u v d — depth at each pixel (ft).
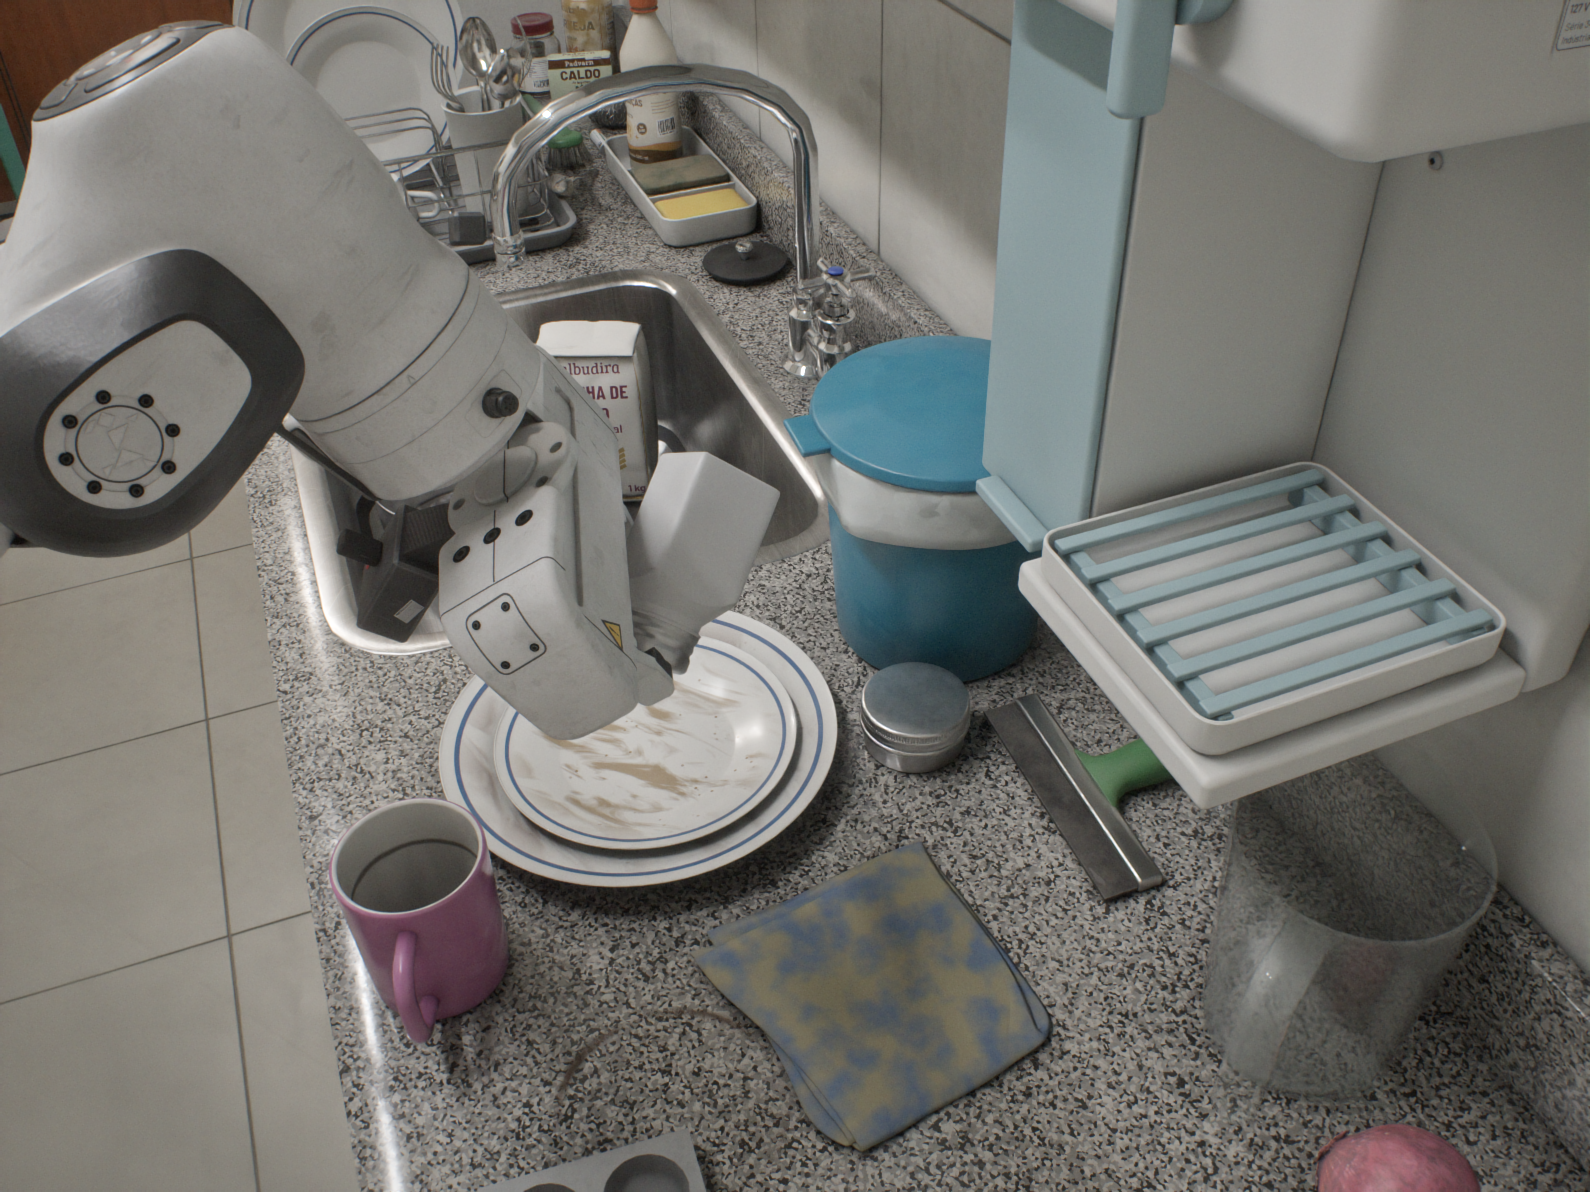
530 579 1.675
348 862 2.368
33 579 8.114
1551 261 1.753
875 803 2.801
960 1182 2.183
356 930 2.291
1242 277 2.010
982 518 2.706
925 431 2.718
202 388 1.472
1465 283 1.900
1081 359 2.061
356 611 3.313
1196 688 1.873
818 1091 2.287
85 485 1.455
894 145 3.795
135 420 1.450
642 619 2.048
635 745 2.895
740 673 3.010
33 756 6.988
